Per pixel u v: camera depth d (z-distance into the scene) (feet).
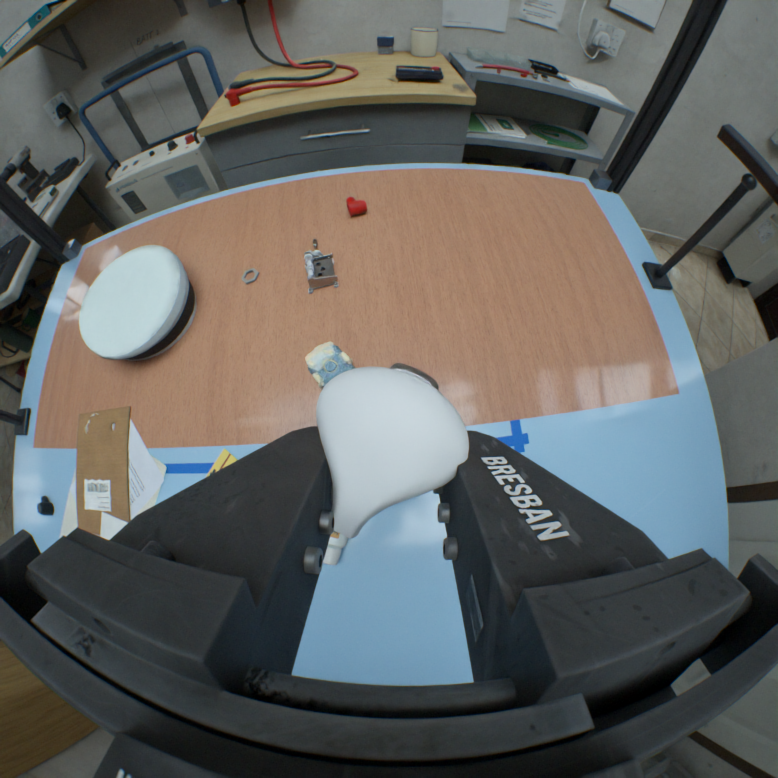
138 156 2.372
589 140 2.802
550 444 1.269
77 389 1.364
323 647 1.023
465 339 1.411
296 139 2.014
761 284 5.507
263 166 2.212
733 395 1.887
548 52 1.934
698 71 1.338
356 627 1.055
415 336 1.417
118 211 3.378
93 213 3.189
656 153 2.895
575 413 1.307
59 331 1.500
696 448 1.228
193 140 2.306
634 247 1.631
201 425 1.304
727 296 4.514
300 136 1.992
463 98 1.690
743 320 4.336
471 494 0.211
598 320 1.447
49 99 1.221
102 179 2.727
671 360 1.384
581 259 1.569
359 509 0.248
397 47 2.079
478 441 0.304
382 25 1.813
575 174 3.686
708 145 2.342
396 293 1.485
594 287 1.510
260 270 1.547
